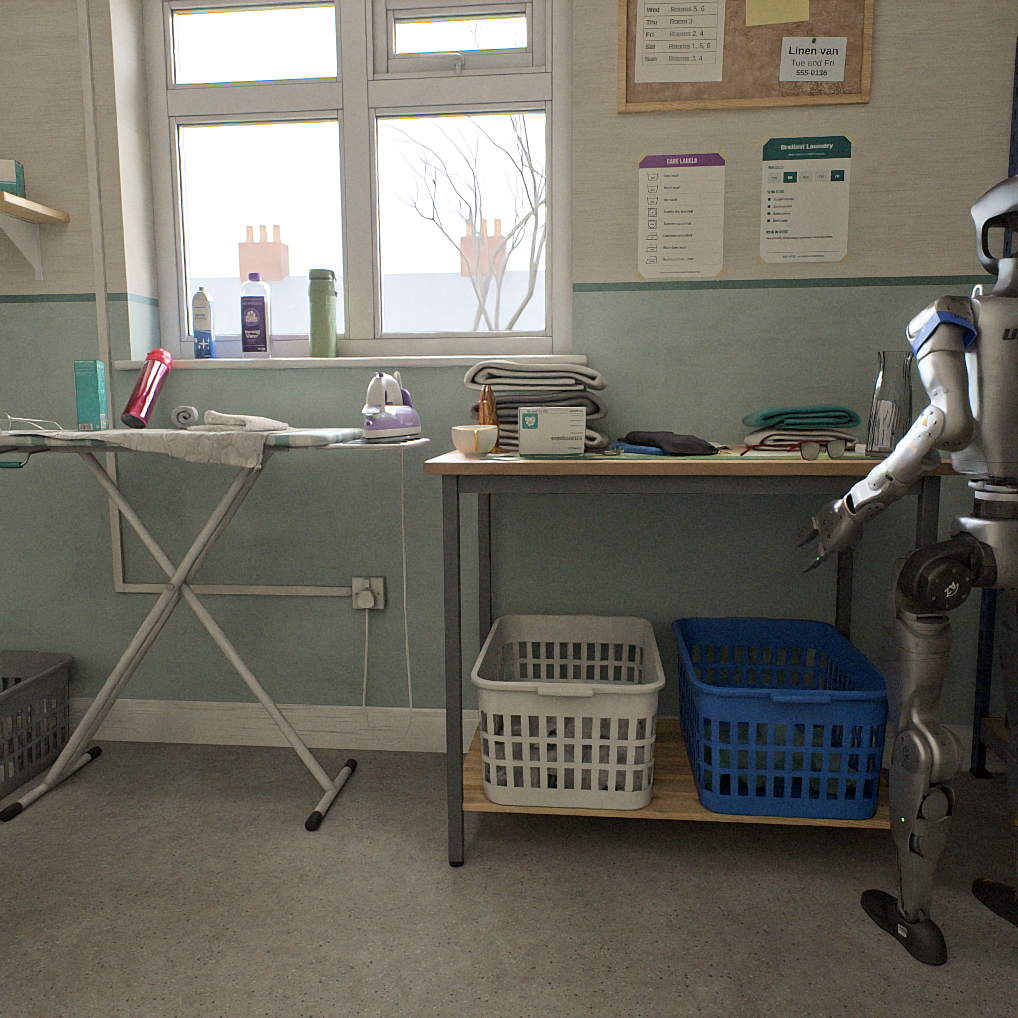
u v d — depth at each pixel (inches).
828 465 61.92
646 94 82.67
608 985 55.89
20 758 86.18
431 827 76.69
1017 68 78.21
